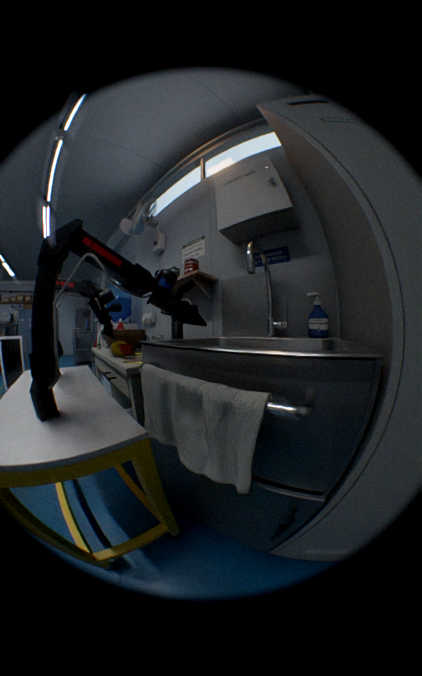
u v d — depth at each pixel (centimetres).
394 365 8.2
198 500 28.7
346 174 7.2
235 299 72.6
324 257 44.5
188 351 30.5
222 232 61.7
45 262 17.3
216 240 79.5
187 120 42.4
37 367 16.5
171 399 23.3
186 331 96.6
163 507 21.9
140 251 145.9
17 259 156.3
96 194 123.7
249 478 13.5
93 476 47.2
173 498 39.1
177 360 32.8
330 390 14.2
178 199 104.4
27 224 92.4
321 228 42.7
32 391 14.8
